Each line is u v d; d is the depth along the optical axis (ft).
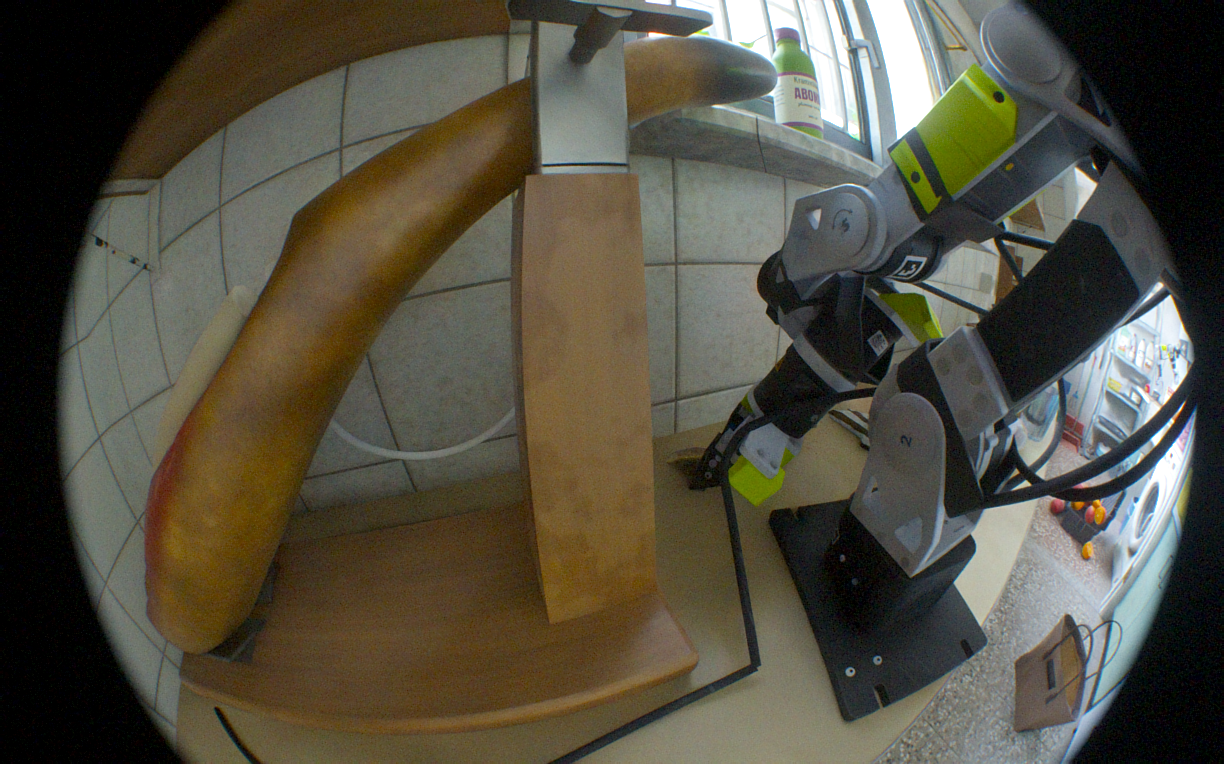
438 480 1.067
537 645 0.511
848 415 1.254
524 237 0.299
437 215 0.305
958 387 0.335
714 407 1.367
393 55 0.464
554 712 0.413
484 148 0.290
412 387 0.919
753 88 0.385
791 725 0.390
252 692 0.226
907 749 1.306
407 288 0.355
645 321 0.381
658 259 1.037
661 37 0.301
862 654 0.457
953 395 0.345
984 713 1.115
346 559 0.637
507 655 0.487
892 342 0.606
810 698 0.429
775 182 1.050
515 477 1.113
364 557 0.654
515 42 0.571
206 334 0.209
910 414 0.423
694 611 0.655
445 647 0.485
